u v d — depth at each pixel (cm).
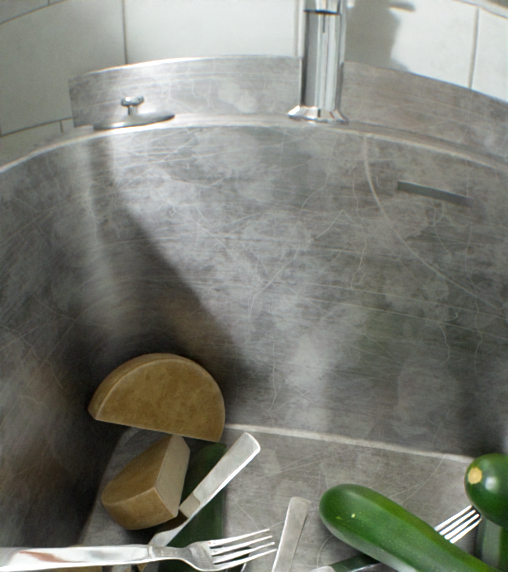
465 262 27.7
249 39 21.0
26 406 28.1
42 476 31.6
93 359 36.7
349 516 34.9
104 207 27.9
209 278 33.2
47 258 26.4
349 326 35.0
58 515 34.8
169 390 37.6
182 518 32.6
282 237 29.4
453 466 44.0
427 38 17.7
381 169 23.4
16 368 26.1
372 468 43.7
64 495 35.4
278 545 38.8
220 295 34.4
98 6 16.8
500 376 35.4
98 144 23.4
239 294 34.1
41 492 31.8
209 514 34.8
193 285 33.9
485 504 28.6
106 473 42.9
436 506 41.2
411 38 18.1
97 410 34.9
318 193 25.9
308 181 25.3
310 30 16.6
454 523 40.1
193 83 24.4
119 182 26.4
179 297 35.0
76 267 30.1
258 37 20.8
